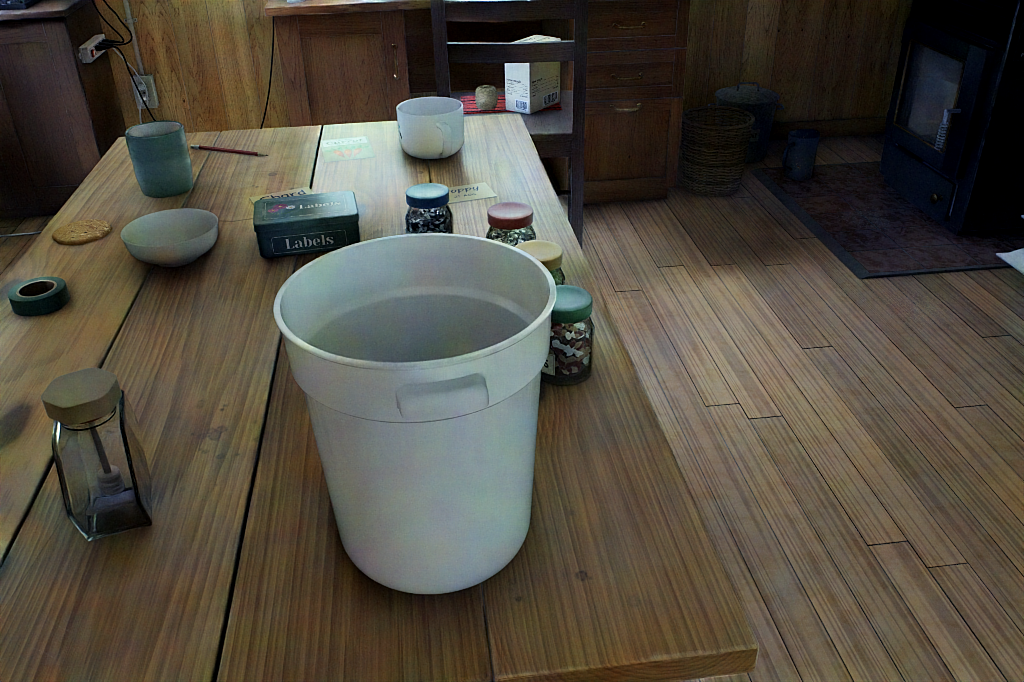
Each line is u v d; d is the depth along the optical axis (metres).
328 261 0.640
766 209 3.117
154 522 0.716
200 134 1.592
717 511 1.791
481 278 0.671
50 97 2.961
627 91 2.944
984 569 1.638
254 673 0.588
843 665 1.462
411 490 0.574
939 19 2.839
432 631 0.616
